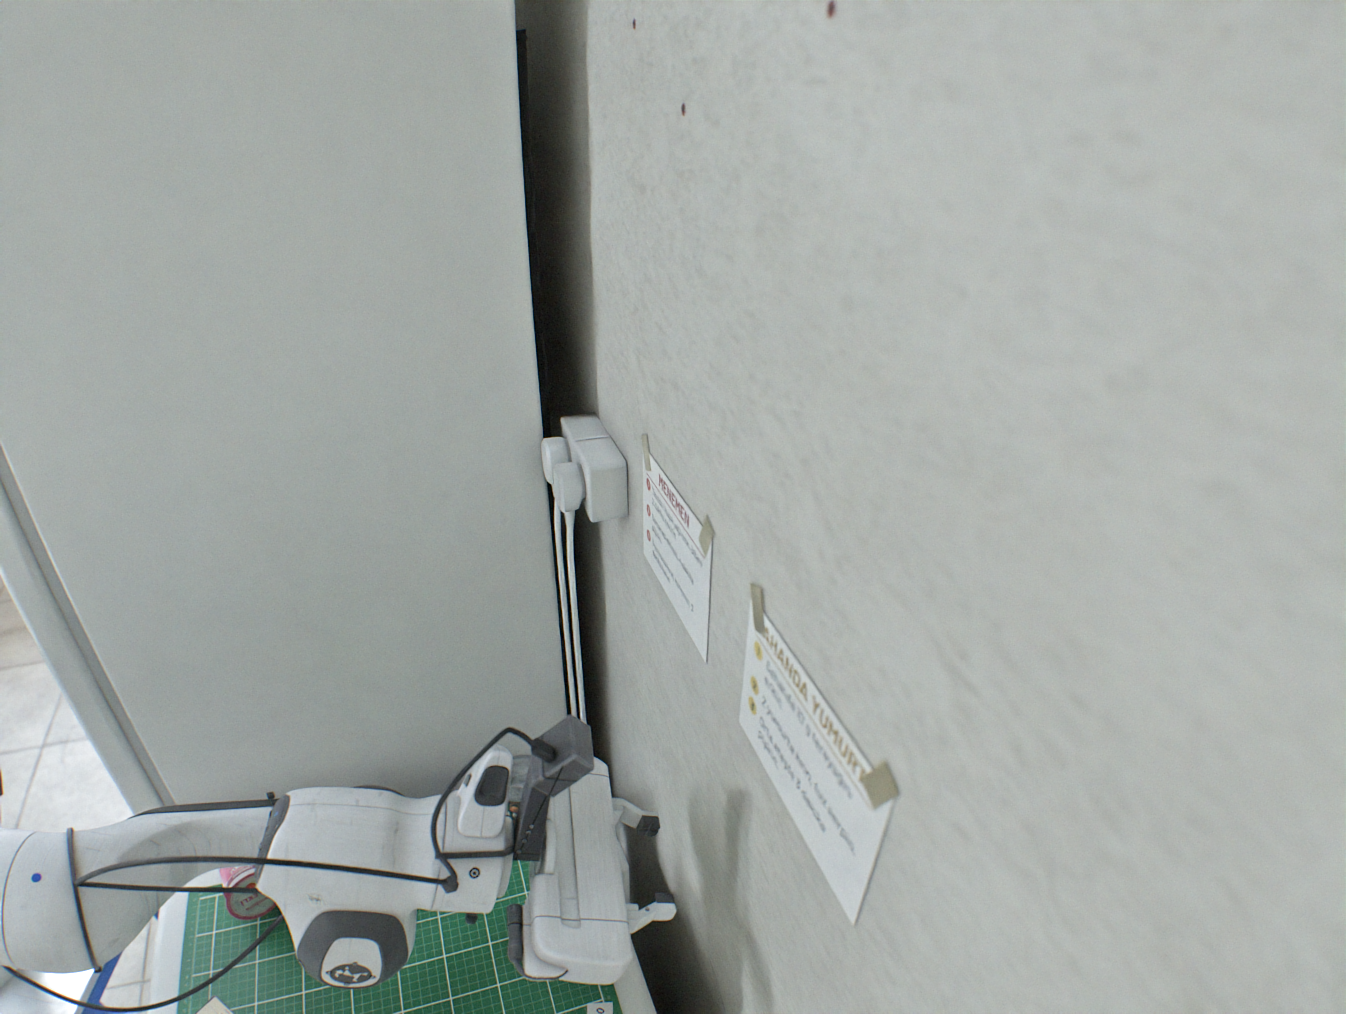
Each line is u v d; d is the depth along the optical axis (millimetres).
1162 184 195
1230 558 196
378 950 554
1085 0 203
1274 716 190
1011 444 269
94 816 1827
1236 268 180
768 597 500
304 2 576
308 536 822
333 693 939
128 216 606
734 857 671
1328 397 165
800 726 483
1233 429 189
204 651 844
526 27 916
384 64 624
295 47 591
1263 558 187
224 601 823
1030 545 269
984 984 336
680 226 536
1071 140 220
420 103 651
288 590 846
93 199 588
